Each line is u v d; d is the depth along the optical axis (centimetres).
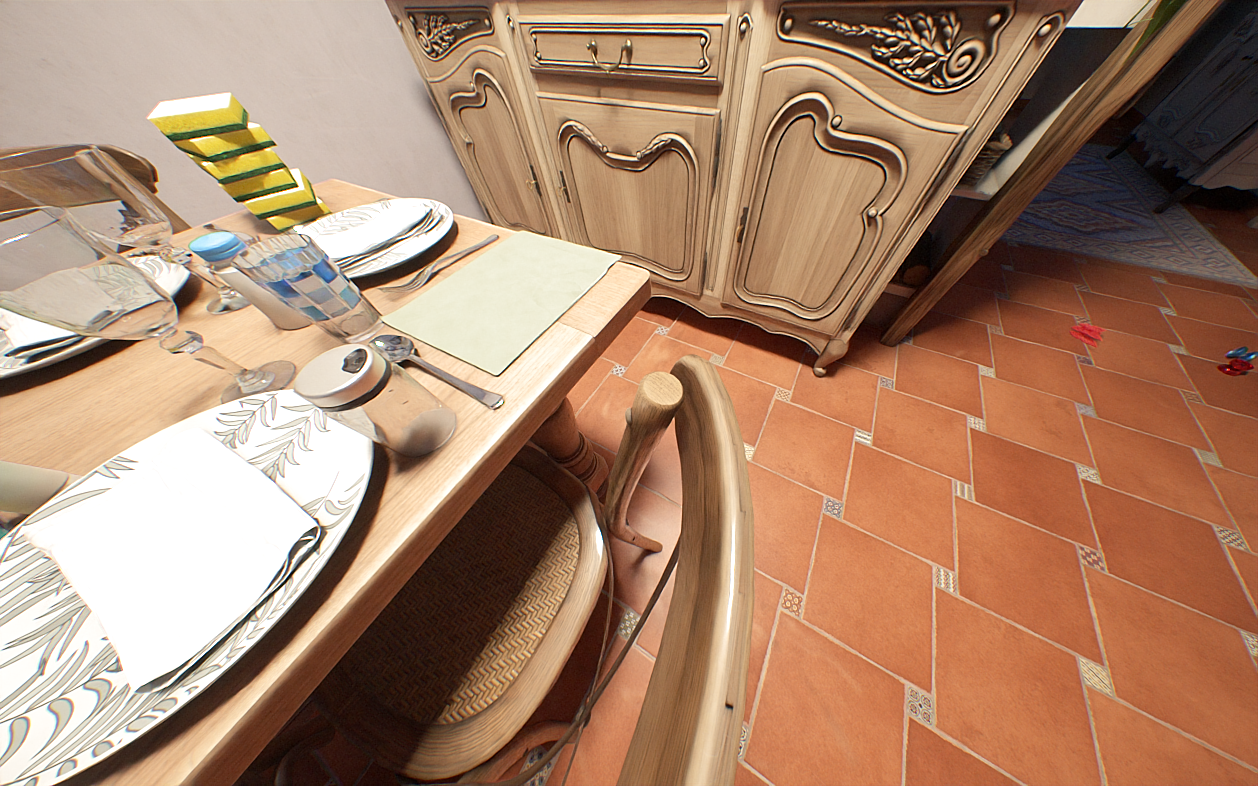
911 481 101.2
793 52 65.2
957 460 105.0
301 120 107.2
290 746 47.7
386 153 129.8
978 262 174.0
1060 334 138.9
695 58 72.7
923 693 71.8
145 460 27.3
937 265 112.5
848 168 74.3
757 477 103.5
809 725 69.1
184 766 17.4
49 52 71.8
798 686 72.9
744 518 13.9
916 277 122.9
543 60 89.0
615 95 87.4
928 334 141.2
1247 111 173.0
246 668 19.9
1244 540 88.4
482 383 33.6
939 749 66.5
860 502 97.6
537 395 32.6
